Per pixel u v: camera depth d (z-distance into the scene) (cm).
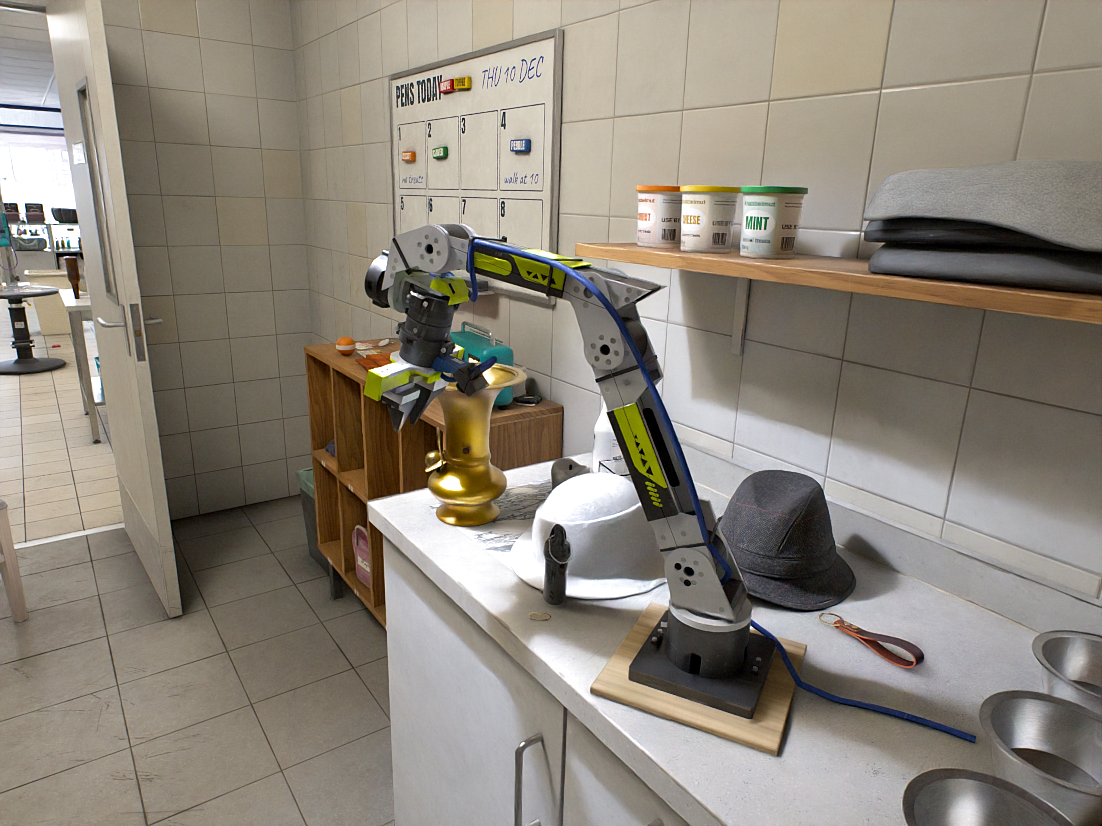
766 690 81.5
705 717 76.9
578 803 89.0
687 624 80.3
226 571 281.7
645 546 107.4
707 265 103.0
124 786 179.4
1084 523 91.2
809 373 121.0
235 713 205.6
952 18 95.3
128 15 269.4
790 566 100.3
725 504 133.8
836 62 109.3
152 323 228.4
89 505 335.7
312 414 245.9
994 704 73.6
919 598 103.5
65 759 187.3
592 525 102.6
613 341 77.3
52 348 651.9
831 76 110.3
